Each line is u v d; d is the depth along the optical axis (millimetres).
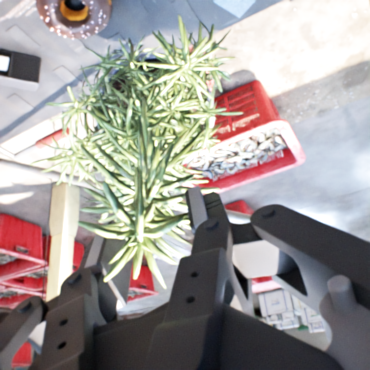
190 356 65
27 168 665
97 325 103
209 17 563
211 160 1913
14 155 815
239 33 1479
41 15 489
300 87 1798
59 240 2171
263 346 71
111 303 130
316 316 5230
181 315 80
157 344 71
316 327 5208
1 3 505
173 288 90
